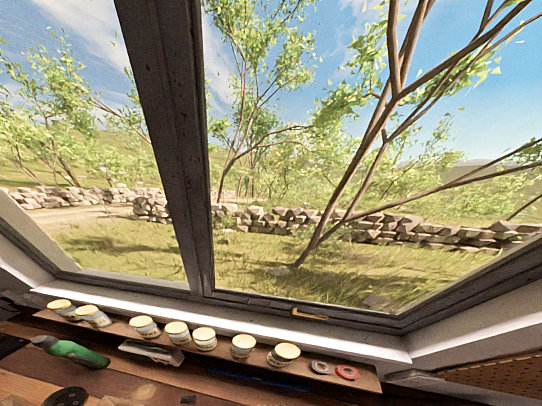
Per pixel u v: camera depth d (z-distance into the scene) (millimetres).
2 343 827
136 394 676
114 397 650
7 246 583
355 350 475
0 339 815
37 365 767
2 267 591
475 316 359
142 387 698
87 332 925
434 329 431
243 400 666
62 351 564
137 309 596
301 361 552
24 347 841
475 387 514
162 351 668
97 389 689
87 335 909
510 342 325
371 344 492
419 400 616
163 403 652
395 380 547
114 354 819
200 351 576
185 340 563
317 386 714
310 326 545
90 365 697
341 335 518
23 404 625
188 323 621
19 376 725
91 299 636
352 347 483
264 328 535
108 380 719
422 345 444
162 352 664
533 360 330
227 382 721
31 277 670
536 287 293
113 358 802
